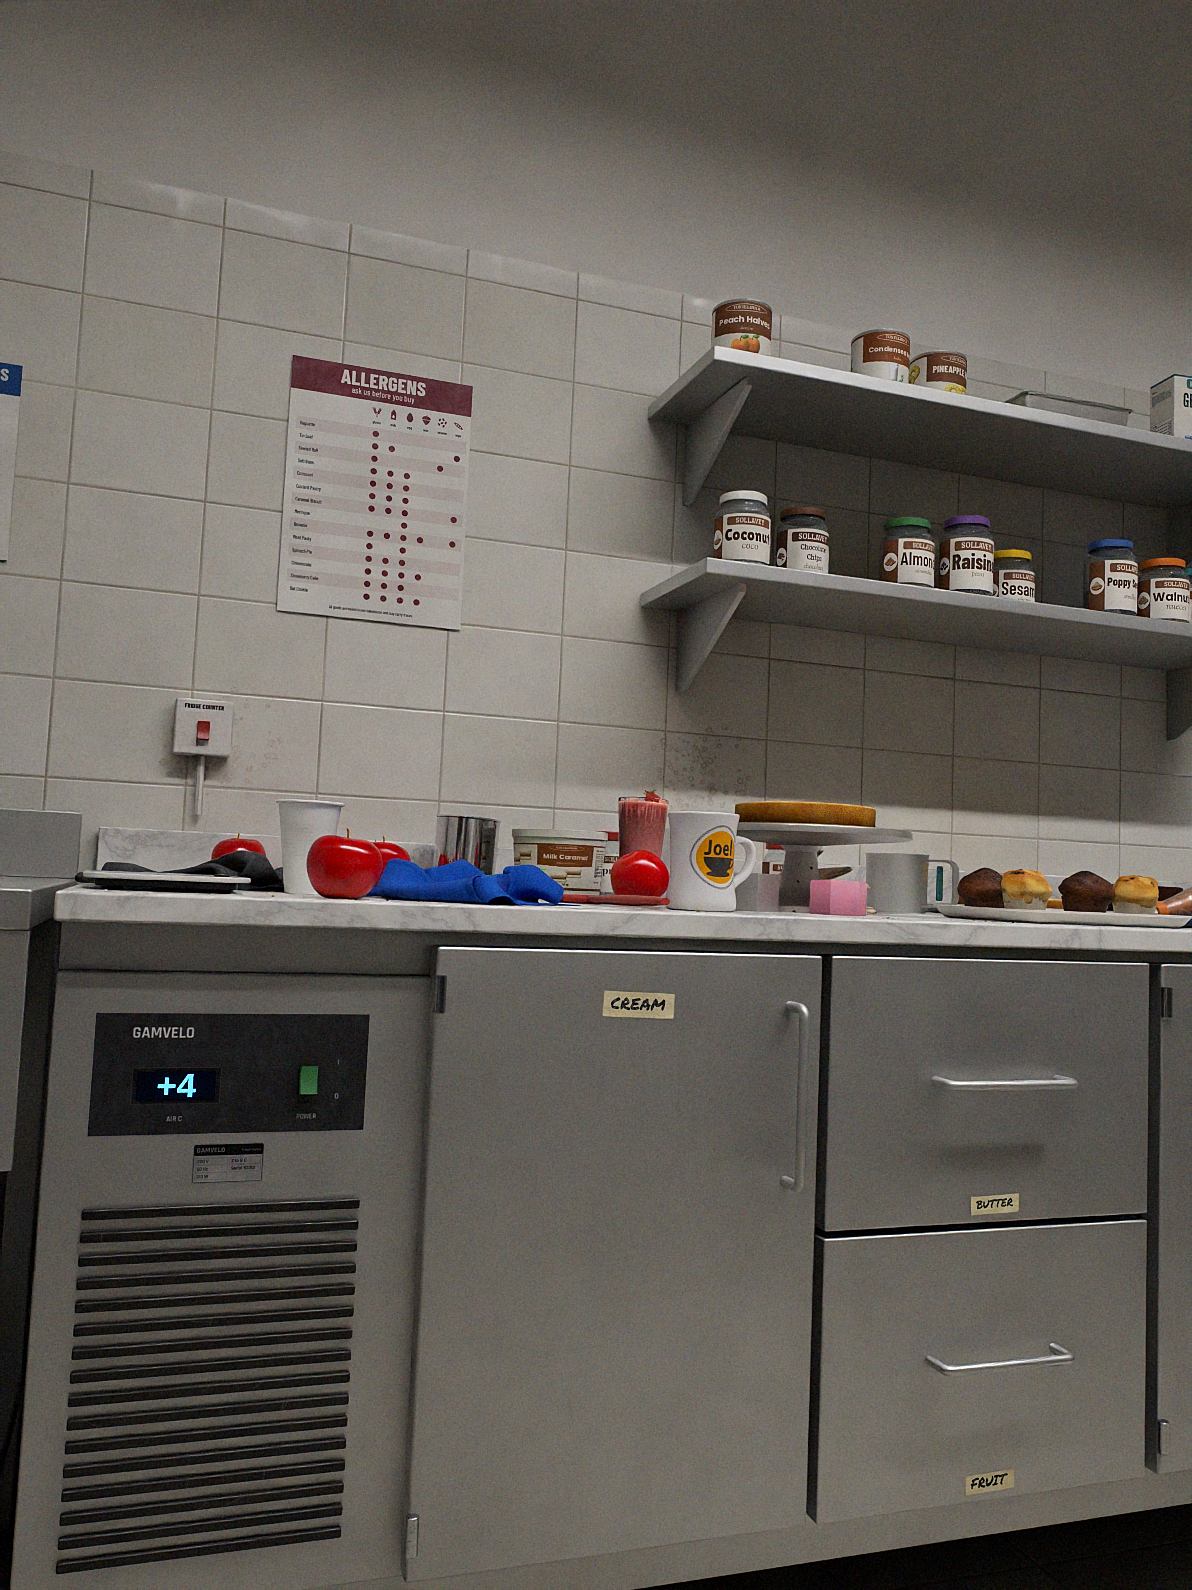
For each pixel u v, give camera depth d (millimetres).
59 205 1904
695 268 2257
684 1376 1375
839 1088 1459
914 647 2364
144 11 1962
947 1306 1490
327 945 1316
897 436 2234
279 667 1973
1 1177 1802
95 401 1905
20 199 1886
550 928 1348
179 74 1974
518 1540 1304
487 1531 1294
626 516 2184
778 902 1642
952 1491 1478
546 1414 1322
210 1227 1240
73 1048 1213
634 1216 1367
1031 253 2508
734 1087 1415
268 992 1276
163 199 1955
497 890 1349
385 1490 1286
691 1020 1402
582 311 2179
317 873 1314
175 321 1951
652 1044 1385
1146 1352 1607
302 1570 1255
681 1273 1381
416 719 2041
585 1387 1337
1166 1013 1612
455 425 2087
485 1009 1325
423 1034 1326
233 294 1983
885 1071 1480
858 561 2334
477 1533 1291
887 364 2122
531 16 2179
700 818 1490
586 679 2142
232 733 1944
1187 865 2551
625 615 2173
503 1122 1324
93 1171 1212
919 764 2353
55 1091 1205
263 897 1254
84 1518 1187
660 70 2256
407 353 2071
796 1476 1413
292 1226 1265
